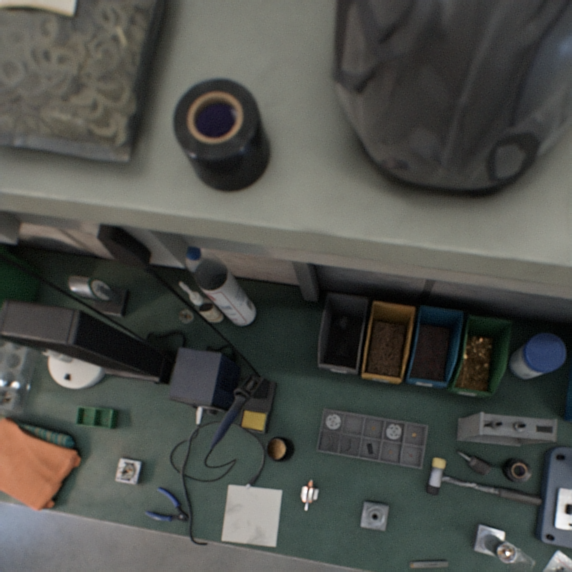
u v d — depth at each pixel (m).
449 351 0.544
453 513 0.547
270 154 0.158
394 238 0.152
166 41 0.166
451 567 0.539
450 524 0.546
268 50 0.163
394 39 0.097
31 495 0.557
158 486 0.572
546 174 0.151
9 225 0.273
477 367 0.540
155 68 0.165
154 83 0.164
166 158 0.160
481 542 0.515
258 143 0.144
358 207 0.154
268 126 0.159
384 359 0.548
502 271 0.160
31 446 0.556
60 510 0.576
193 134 0.141
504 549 0.469
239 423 0.552
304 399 0.575
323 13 0.164
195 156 0.140
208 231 0.168
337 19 0.106
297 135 0.158
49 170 0.162
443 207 0.152
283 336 0.587
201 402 0.489
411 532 0.547
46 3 0.136
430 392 0.567
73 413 0.591
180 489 0.570
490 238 0.150
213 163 0.141
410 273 0.260
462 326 0.526
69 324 0.392
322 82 0.160
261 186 0.157
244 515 0.561
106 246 0.231
